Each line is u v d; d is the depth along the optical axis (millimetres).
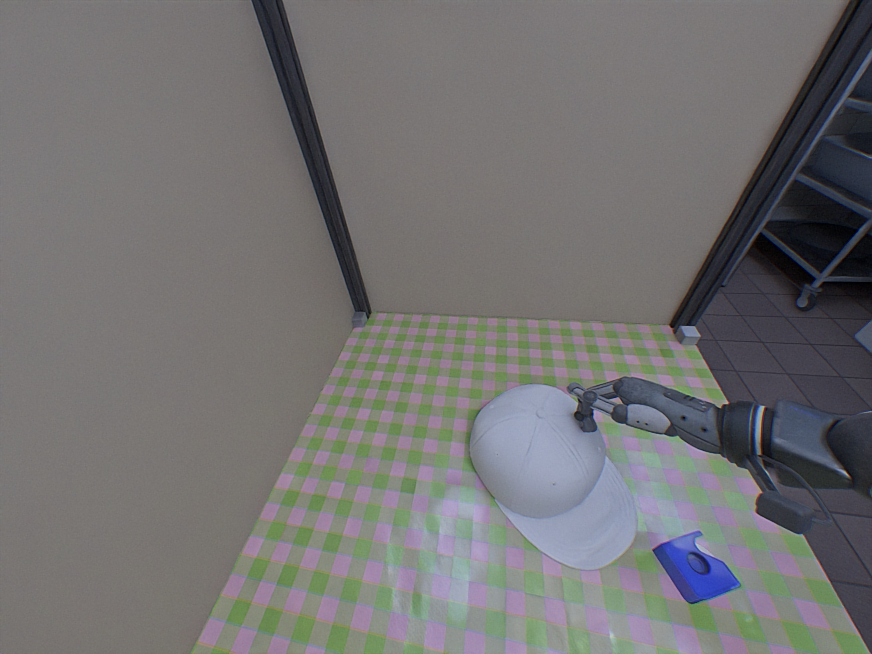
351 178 598
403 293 766
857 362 1464
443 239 650
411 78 478
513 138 507
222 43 388
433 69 466
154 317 326
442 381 644
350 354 725
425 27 436
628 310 685
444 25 432
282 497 510
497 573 412
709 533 420
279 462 535
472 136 515
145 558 329
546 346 683
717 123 450
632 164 502
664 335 672
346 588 417
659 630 361
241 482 454
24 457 239
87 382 275
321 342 647
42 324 245
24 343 236
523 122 490
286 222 522
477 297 735
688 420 326
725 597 375
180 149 344
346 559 440
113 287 290
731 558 400
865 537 1012
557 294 690
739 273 1996
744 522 425
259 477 489
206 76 369
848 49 363
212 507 407
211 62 375
